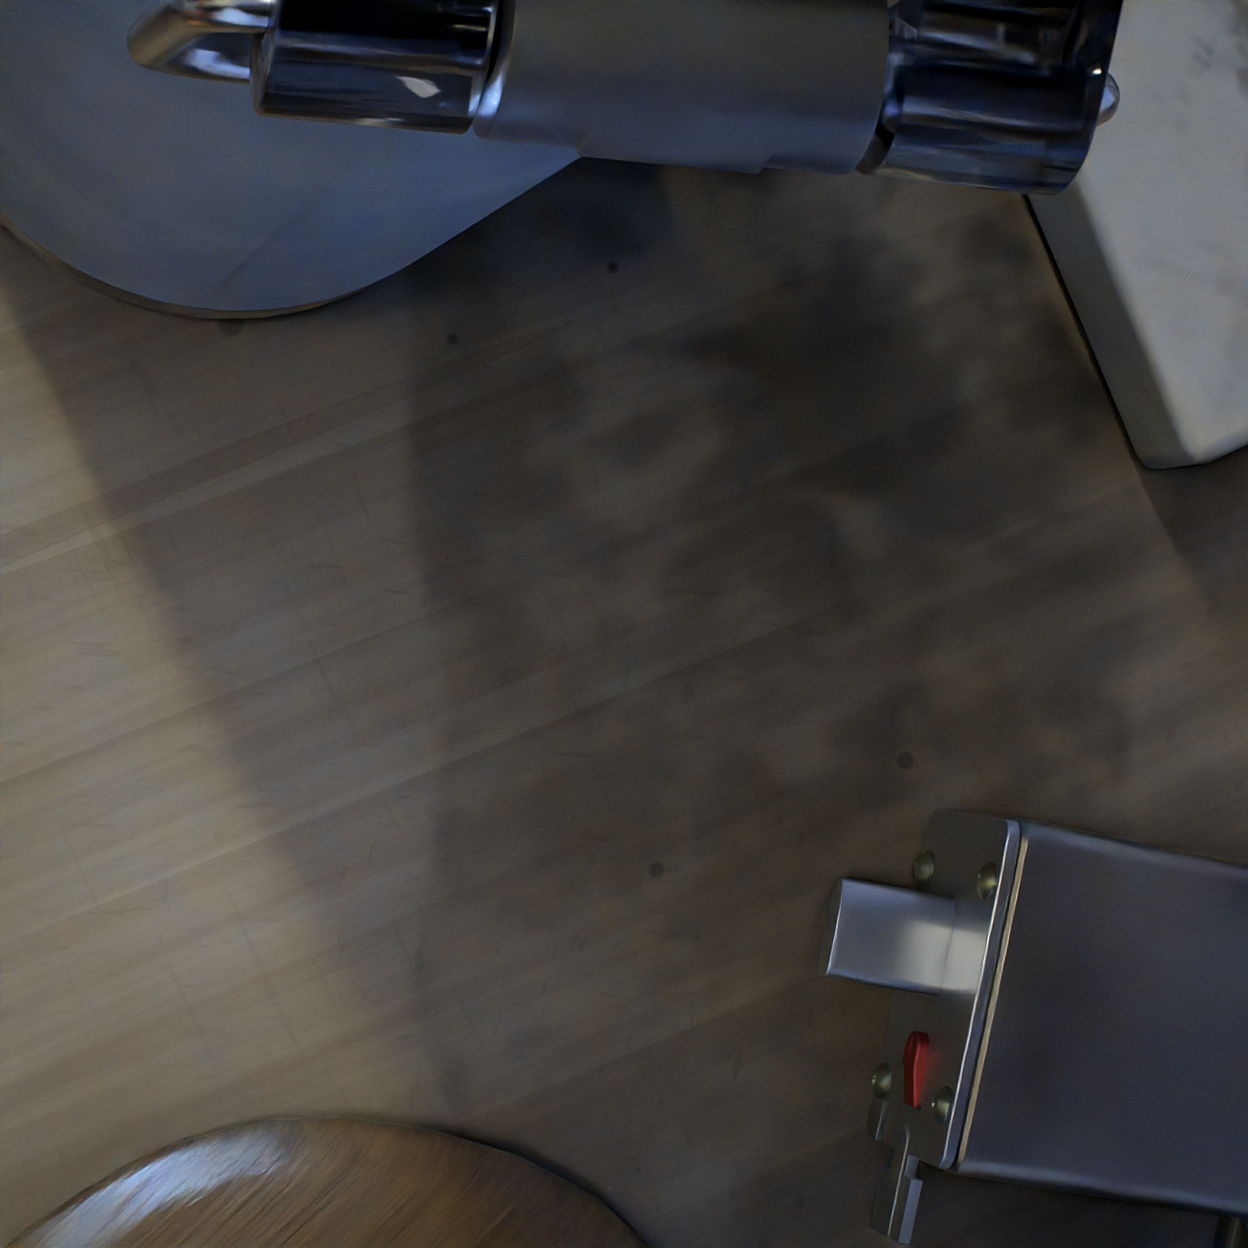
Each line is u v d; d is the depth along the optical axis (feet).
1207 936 1.279
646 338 1.325
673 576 1.326
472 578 1.306
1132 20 1.310
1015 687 1.363
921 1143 1.277
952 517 1.356
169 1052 1.273
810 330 1.341
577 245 1.318
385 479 1.297
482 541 1.307
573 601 1.316
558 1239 1.264
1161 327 1.311
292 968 1.286
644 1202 1.320
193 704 1.277
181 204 0.975
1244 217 1.321
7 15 0.894
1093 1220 1.370
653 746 1.324
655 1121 1.322
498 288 1.310
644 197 1.325
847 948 1.285
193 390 1.279
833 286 1.344
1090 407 1.372
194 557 1.278
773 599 1.337
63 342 1.266
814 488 1.342
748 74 0.529
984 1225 1.357
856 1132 1.343
